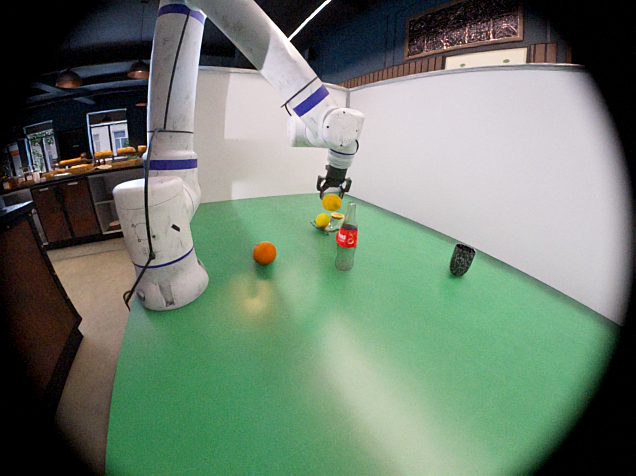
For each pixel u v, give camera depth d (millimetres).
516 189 639
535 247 601
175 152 464
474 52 1054
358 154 1447
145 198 295
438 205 984
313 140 539
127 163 1905
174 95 405
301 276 591
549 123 469
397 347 377
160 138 433
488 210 761
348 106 1418
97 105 4205
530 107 511
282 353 358
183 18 324
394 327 426
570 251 481
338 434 232
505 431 195
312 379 314
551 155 493
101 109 4325
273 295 508
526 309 453
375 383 307
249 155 1257
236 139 1177
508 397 246
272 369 326
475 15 931
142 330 353
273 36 330
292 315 451
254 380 303
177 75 387
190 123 478
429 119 918
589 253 420
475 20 951
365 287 558
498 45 897
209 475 164
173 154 458
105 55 2167
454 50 1199
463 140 795
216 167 1187
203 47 2965
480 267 678
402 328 423
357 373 326
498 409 231
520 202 633
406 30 1482
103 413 571
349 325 431
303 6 1975
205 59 3525
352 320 445
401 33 1553
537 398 226
